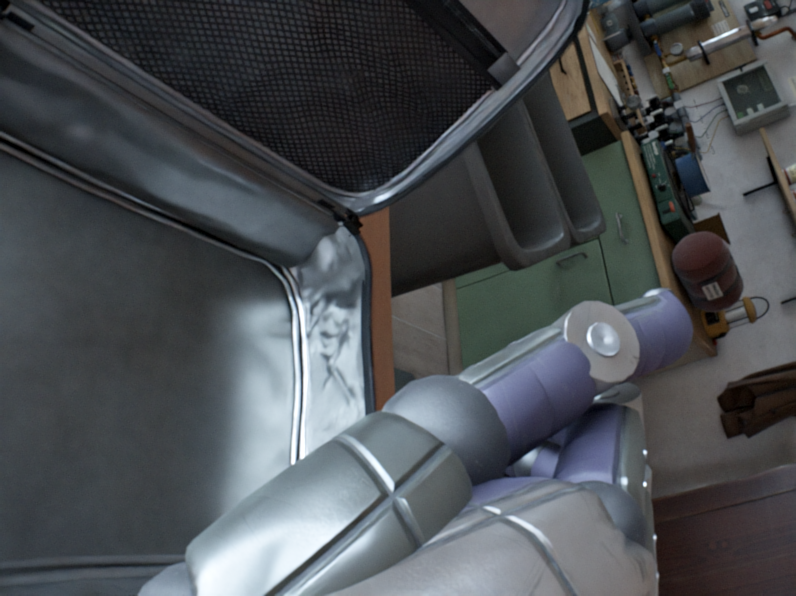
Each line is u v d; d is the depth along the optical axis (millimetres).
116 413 220
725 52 2826
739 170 2551
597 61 2405
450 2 298
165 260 272
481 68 336
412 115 339
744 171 2538
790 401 1897
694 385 2243
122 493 207
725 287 1975
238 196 287
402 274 936
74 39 212
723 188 2550
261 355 305
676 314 129
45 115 211
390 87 314
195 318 276
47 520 179
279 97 283
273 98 281
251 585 62
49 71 202
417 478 79
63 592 163
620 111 2302
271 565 64
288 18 263
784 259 2294
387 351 416
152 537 210
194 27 243
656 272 1933
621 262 2006
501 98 354
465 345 2139
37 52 196
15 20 189
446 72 332
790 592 1313
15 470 177
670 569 1471
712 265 1913
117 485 207
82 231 236
